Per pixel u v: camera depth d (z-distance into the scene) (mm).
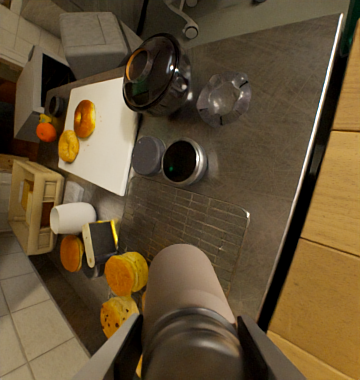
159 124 338
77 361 344
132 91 260
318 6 900
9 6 1230
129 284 279
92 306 456
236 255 228
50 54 1125
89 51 795
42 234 551
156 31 1632
